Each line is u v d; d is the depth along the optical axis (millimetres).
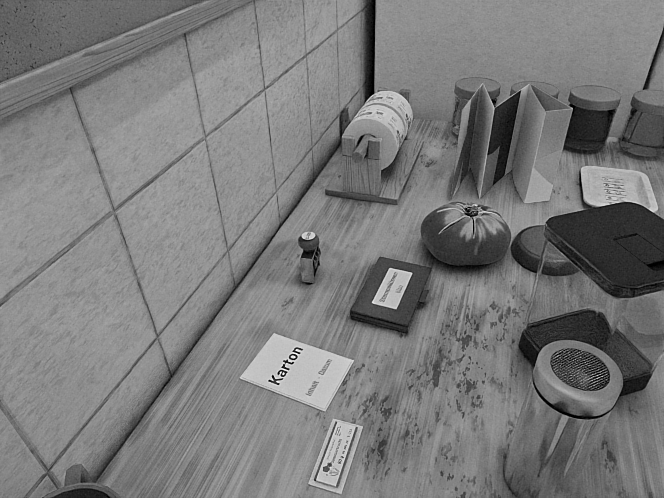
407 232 729
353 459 451
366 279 648
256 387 518
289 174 771
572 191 805
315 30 775
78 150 373
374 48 1124
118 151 412
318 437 469
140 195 448
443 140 970
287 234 735
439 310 599
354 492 427
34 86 311
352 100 1027
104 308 428
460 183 830
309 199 811
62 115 354
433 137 983
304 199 812
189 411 497
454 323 581
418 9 967
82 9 342
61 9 326
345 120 982
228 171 591
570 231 439
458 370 527
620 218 453
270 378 524
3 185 320
